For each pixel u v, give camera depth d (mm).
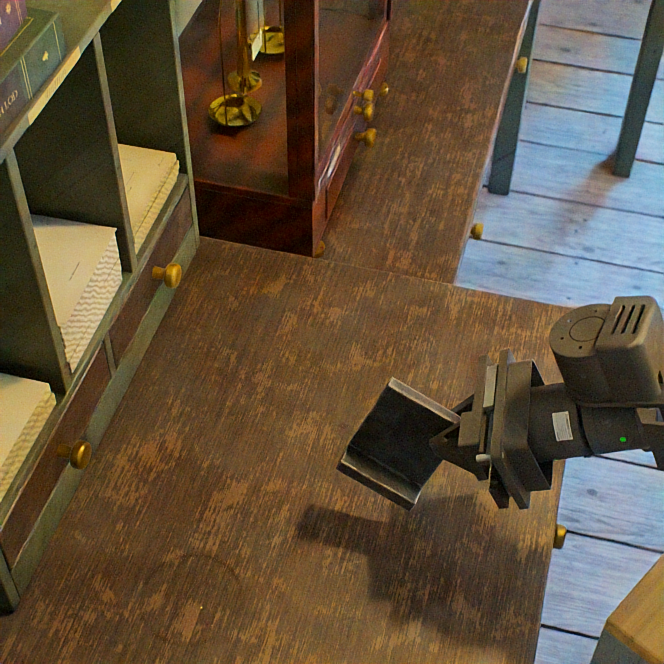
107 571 935
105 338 985
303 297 1149
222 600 918
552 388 842
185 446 1022
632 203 2695
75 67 864
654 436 772
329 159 1280
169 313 1132
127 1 986
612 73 3052
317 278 1168
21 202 779
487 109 1531
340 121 1306
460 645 894
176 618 907
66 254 954
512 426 827
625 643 878
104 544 952
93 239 966
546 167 2782
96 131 906
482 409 848
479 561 945
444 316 1134
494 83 1572
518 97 2498
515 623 907
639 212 2676
